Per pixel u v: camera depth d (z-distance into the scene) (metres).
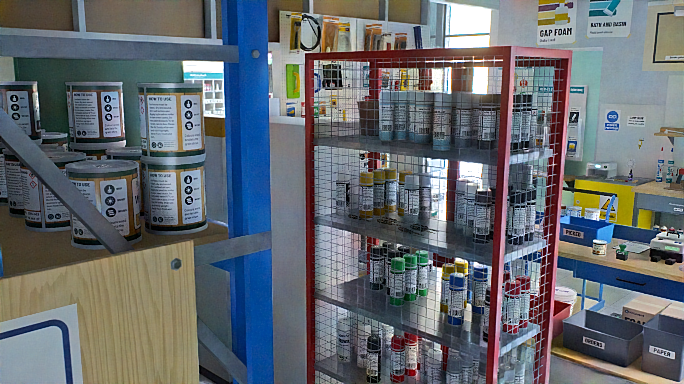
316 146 2.894
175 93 0.939
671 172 5.660
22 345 0.725
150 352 0.848
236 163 0.987
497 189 2.098
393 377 2.760
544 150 2.281
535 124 2.343
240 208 1.005
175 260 0.855
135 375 0.837
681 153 5.742
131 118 3.828
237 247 0.945
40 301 0.733
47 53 0.727
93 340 0.787
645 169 5.986
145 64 3.845
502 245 2.129
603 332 3.884
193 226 0.991
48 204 0.985
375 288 2.892
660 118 5.830
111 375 0.811
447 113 2.215
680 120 5.711
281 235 3.063
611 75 6.116
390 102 2.400
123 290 0.807
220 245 0.922
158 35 4.150
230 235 0.993
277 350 3.214
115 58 0.786
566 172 6.576
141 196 1.076
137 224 0.933
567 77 2.304
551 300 2.472
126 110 3.798
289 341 3.132
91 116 1.141
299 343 3.076
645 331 3.433
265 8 0.921
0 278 0.701
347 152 3.048
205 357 3.804
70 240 0.942
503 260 2.149
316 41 5.035
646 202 5.386
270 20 4.792
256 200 0.958
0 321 0.704
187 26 4.294
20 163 0.990
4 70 3.428
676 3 5.623
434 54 2.207
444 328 2.471
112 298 0.798
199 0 4.332
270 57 15.764
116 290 0.800
